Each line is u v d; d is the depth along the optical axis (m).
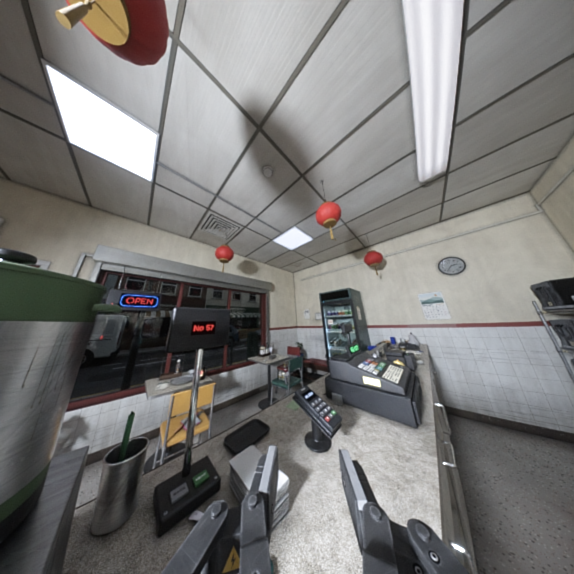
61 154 1.255
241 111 1.065
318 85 0.953
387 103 1.038
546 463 1.175
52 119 1.030
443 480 0.439
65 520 0.182
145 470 1.318
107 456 0.335
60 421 0.204
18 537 0.144
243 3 0.674
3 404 0.146
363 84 0.950
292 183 1.664
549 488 0.994
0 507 0.137
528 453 1.288
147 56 0.489
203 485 0.357
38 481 0.174
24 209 1.465
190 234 2.536
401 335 2.509
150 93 0.951
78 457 0.252
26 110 0.967
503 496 0.990
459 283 2.138
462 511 0.670
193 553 0.056
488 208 2.060
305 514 0.315
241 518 0.067
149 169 1.427
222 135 1.205
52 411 0.188
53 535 0.149
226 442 0.512
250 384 2.790
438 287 2.295
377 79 0.928
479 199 1.945
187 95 0.972
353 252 3.428
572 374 1.376
